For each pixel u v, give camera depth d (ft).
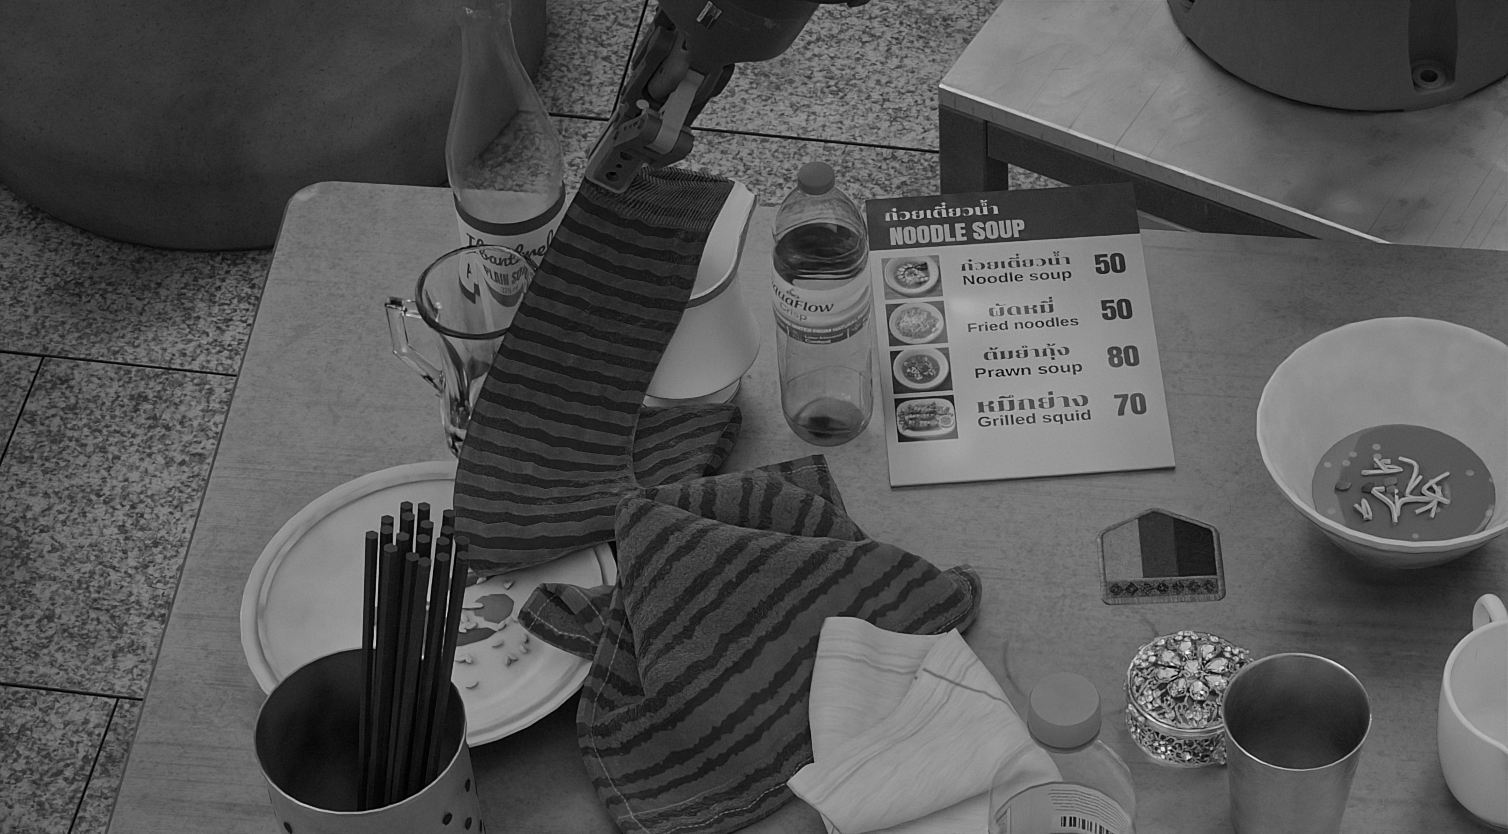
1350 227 7.028
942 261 6.627
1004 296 6.573
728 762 5.916
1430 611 6.140
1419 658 6.081
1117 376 6.454
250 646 6.029
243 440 6.407
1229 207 7.149
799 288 6.048
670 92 5.596
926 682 6.007
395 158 9.004
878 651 6.019
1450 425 6.285
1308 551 6.222
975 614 6.131
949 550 6.235
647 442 6.277
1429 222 7.033
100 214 9.018
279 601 6.114
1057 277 6.599
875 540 6.250
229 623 6.164
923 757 5.846
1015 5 7.413
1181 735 5.888
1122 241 6.650
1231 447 6.363
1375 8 7.078
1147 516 6.271
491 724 5.946
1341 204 7.065
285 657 6.047
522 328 6.061
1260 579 6.187
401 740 5.486
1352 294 6.575
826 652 5.966
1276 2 7.135
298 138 8.873
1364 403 6.287
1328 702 5.776
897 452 6.357
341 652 5.584
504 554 6.103
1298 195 7.082
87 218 9.053
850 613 6.009
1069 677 5.082
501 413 6.138
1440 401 6.279
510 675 6.052
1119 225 6.674
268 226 9.002
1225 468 6.335
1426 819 5.887
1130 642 6.111
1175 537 6.242
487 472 6.138
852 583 6.002
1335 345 6.232
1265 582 6.183
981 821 5.856
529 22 9.259
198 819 5.923
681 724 5.895
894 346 6.505
